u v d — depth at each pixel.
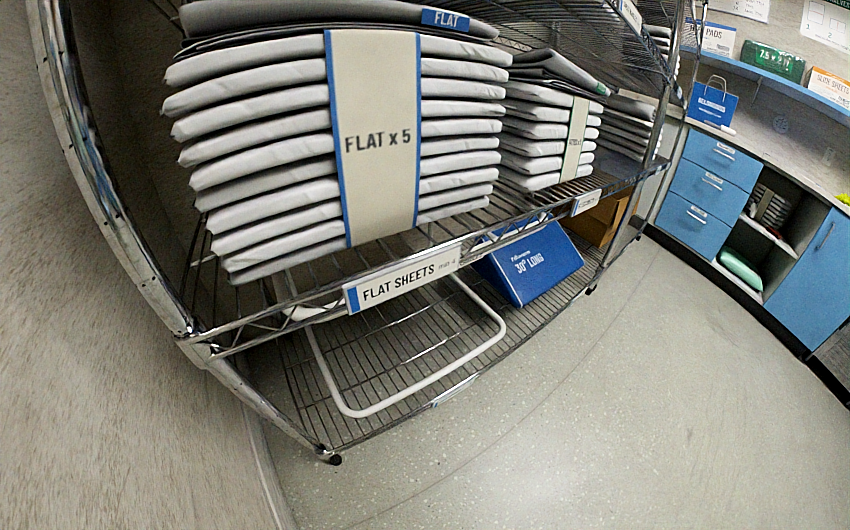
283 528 0.335
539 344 0.820
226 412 0.452
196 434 0.298
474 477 0.505
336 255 0.849
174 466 0.203
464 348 0.829
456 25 0.167
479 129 0.234
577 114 0.323
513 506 0.430
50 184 0.119
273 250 0.199
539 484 0.464
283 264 0.216
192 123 0.115
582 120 0.339
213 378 0.472
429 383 0.565
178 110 0.106
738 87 0.614
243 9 0.097
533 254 0.838
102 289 0.204
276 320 0.788
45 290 0.105
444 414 0.654
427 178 0.243
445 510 0.442
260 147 0.154
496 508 0.433
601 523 0.336
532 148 0.311
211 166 0.139
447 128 0.216
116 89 0.245
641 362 0.696
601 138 0.807
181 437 0.255
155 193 0.428
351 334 0.877
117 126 0.265
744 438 0.316
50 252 0.119
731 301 0.841
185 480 0.205
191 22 0.087
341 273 0.221
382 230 0.250
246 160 0.149
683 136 0.911
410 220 0.260
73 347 0.127
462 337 0.864
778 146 0.504
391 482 0.504
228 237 0.173
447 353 0.816
